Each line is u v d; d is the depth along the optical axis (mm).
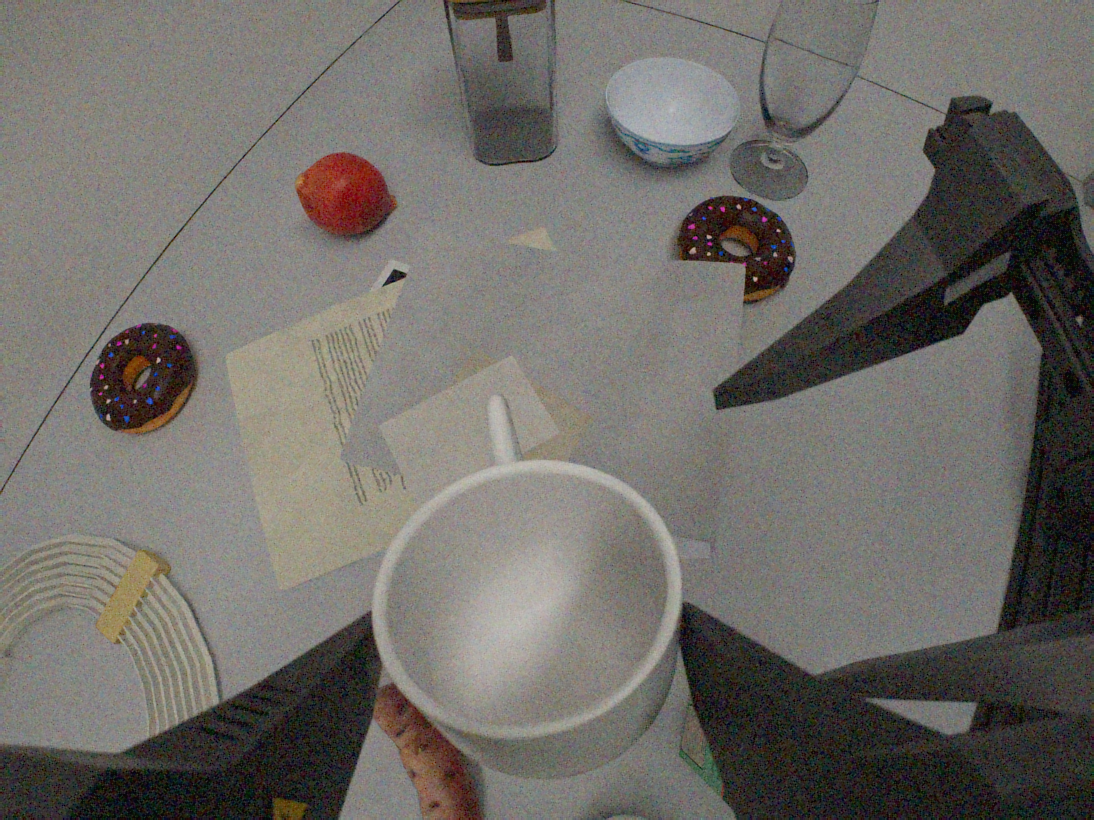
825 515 400
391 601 113
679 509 404
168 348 430
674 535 398
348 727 94
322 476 421
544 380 444
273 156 553
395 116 565
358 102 577
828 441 420
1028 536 372
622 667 139
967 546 385
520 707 136
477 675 141
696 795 335
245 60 497
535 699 137
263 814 66
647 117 530
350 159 452
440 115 562
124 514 416
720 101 500
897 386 435
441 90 577
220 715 72
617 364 447
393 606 113
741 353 450
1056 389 400
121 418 411
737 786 88
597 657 142
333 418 439
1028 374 435
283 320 476
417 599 126
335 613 386
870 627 368
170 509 417
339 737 90
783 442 421
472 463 420
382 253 498
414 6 644
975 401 427
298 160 548
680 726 352
